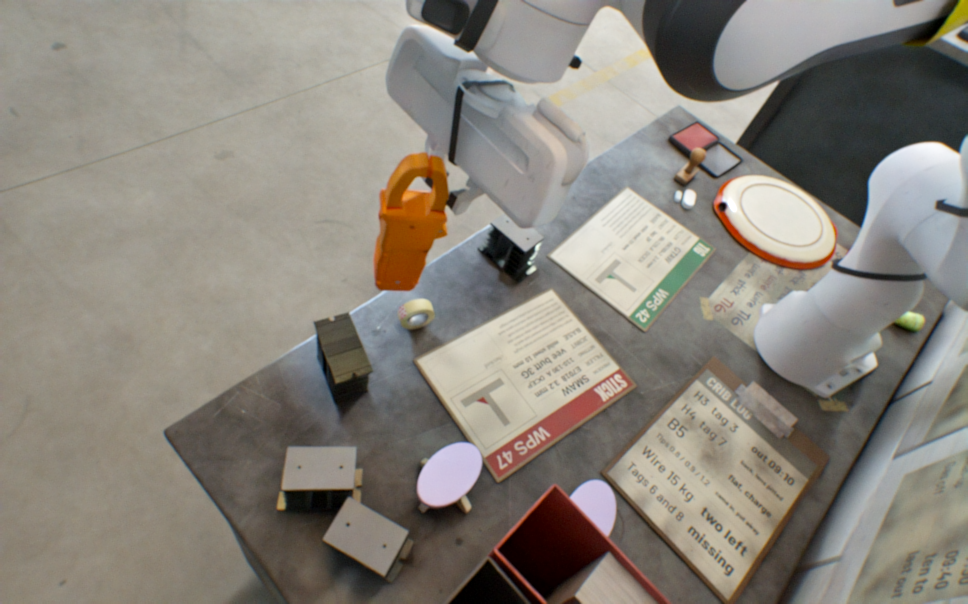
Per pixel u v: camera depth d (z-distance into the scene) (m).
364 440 0.817
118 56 2.259
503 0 0.403
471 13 0.404
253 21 2.557
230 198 1.979
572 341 0.983
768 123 2.078
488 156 0.481
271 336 1.716
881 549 0.733
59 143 1.968
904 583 0.649
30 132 1.970
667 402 0.954
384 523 0.677
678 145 1.356
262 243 1.899
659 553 0.811
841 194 2.030
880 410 1.034
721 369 1.011
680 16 0.351
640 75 2.947
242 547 1.127
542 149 0.444
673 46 0.362
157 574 1.333
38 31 2.245
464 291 1.001
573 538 0.529
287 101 2.312
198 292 1.752
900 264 0.872
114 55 2.258
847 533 0.840
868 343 0.983
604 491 0.784
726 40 0.346
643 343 1.014
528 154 0.454
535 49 0.417
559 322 1.001
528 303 1.011
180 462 1.472
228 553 1.380
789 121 2.028
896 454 0.910
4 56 2.138
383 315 0.941
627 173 1.274
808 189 2.096
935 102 1.743
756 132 2.075
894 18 0.381
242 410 0.808
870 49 0.398
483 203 2.208
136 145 2.029
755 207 1.258
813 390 1.025
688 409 0.949
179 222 1.882
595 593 0.472
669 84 0.390
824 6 0.351
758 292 1.141
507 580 0.453
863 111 1.869
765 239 1.204
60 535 1.344
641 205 1.219
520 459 0.844
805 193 1.358
